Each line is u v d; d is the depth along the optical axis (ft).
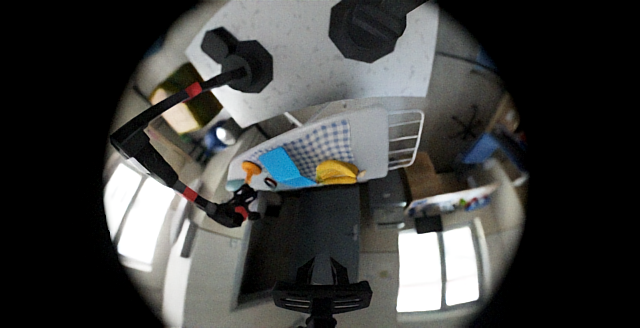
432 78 1.951
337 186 6.541
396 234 5.011
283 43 0.770
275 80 1.135
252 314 2.392
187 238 1.927
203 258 1.949
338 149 1.393
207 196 2.878
